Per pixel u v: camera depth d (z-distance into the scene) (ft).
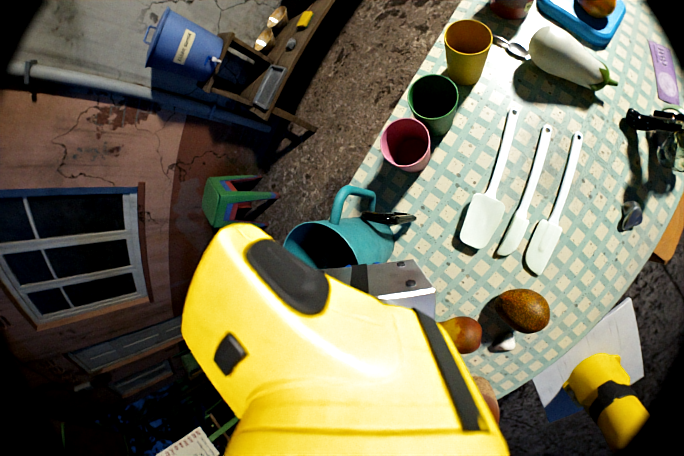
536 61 0.570
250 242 0.186
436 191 1.035
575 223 0.627
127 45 1.377
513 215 0.821
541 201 0.733
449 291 1.016
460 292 0.982
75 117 1.256
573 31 0.444
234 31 2.542
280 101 4.495
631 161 0.396
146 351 5.227
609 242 0.504
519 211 0.777
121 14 1.015
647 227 0.347
